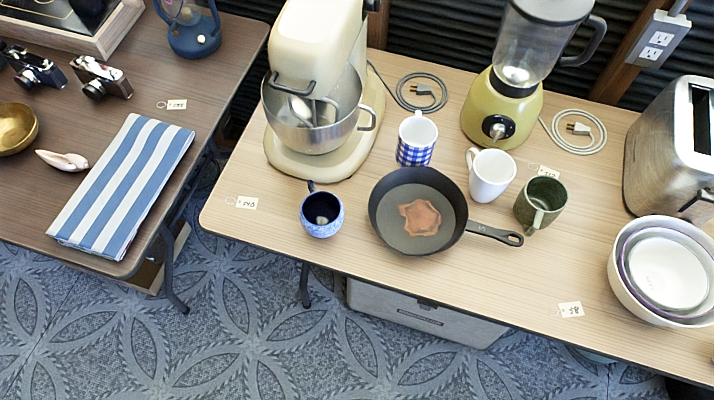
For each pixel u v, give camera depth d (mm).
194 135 1134
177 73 1225
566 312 941
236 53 1260
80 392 1554
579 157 1116
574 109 1176
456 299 952
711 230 1031
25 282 1727
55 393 1552
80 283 1727
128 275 972
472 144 1130
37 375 1577
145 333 1645
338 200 960
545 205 1046
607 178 1090
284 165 1060
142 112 1164
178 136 1085
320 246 1003
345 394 1560
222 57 1253
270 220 1030
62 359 1602
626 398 1564
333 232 961
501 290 962
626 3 1080
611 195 1069
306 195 1060
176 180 1075
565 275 978
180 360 1605
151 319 1668
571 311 942
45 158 1051
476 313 939
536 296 957
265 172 1087
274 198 1056
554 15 809
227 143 1988
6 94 1186
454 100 1193
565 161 1111
